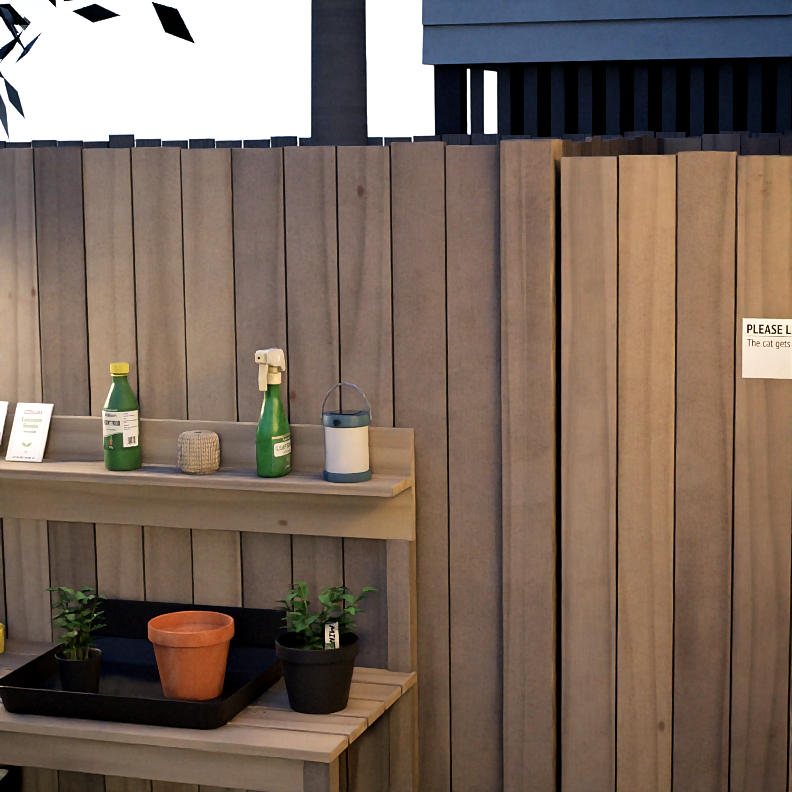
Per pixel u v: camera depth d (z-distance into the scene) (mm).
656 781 3298
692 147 4867
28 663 3269
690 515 3216
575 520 3280
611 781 3324
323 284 3365
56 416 3505
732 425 3173
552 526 3280
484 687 3375
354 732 3042
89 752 3091
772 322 3128
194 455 3319
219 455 3353
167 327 3471
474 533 3341
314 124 5740
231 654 3369
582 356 3236
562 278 3229
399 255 3315
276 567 3468
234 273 3421
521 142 3203
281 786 2991
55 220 3511
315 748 2950
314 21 5711
